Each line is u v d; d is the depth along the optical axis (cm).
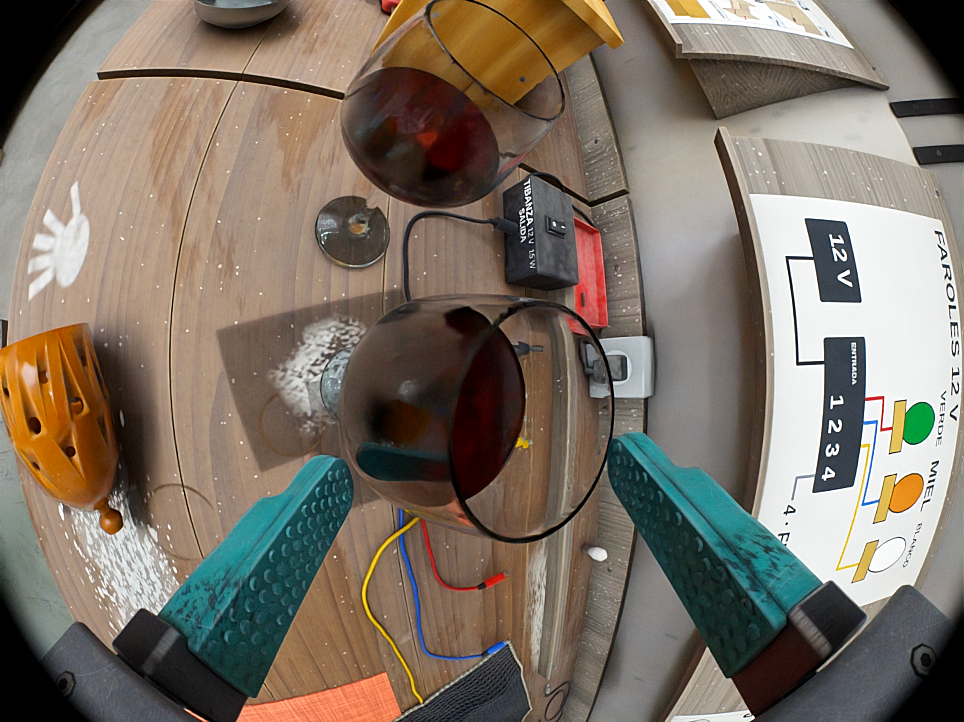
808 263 16.0
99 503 7.4
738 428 31.6
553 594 36.4
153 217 12.8
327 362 22.2
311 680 16.9
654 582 38.3
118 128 8.6
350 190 23.2
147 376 13.2
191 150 13.9
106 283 10.7
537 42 22.4
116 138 8.8
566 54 23.8
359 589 22.1
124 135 9.2
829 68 10.4
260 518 5.4
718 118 28.9
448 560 28.2
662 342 41.0
